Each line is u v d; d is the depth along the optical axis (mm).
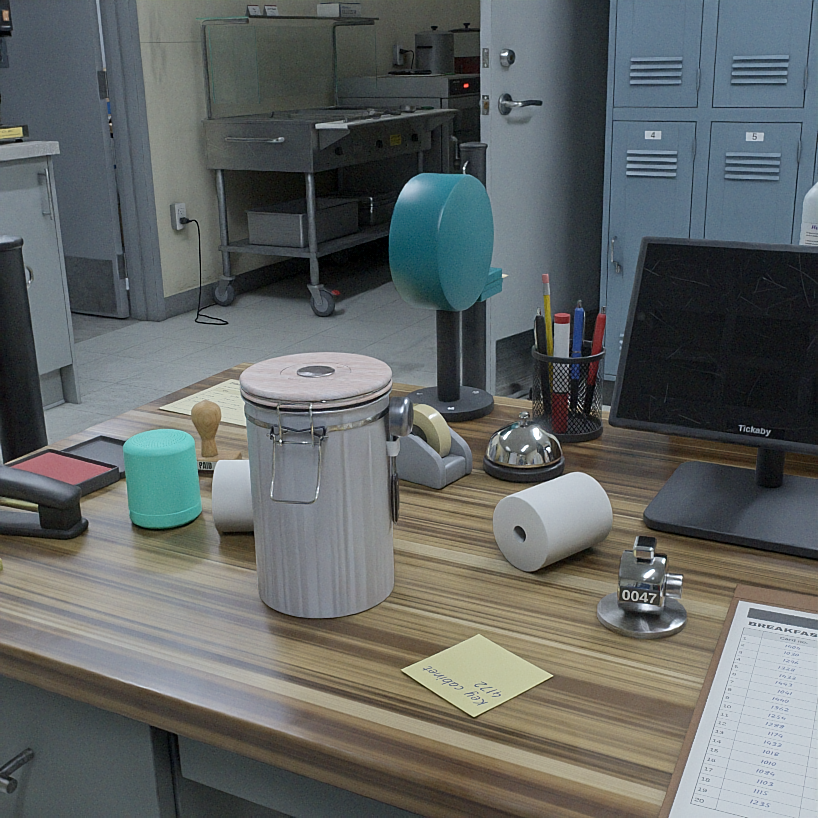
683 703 733
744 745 680
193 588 906
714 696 731
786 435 939
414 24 6806
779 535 948
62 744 868
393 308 5193
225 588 905
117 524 1032
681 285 1003
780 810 622
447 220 1197
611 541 972
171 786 843
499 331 3660
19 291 1451
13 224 3524
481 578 911
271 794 784
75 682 797
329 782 703
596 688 752
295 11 5682
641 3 3271
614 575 910
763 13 3121
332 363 869
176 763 842
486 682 761
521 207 3612
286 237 5104
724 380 970
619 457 1168
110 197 4906
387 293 5510
